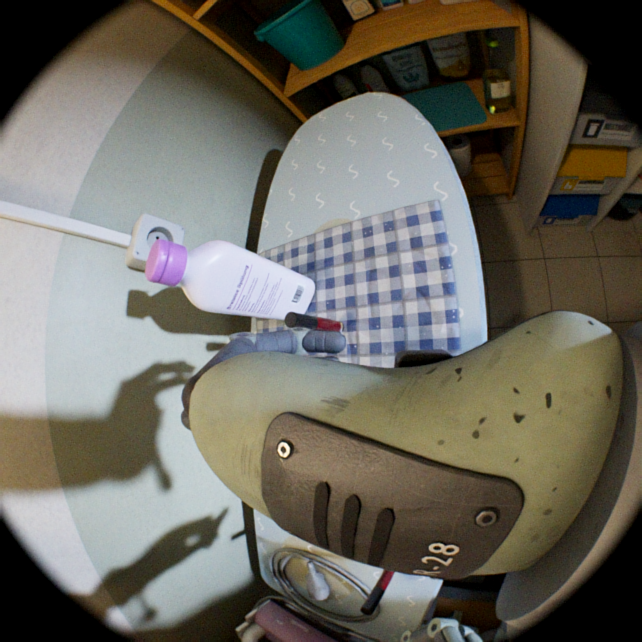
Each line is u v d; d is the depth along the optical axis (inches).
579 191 17.95
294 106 21.17
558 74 6.87
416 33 10.87
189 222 13.47
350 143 12.59
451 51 16.82
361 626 7.77
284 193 15.17
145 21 6.09
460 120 21.35
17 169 4.04
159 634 5.18
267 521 13.05
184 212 13.10
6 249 4.51
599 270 23.05
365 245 11.35
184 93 11.38
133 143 9.36
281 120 21.20
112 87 6.90
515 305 32.40
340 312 11.73
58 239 6.83
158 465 10.65
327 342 5.61
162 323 12.06
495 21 6.54
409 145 10.43
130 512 8.33
